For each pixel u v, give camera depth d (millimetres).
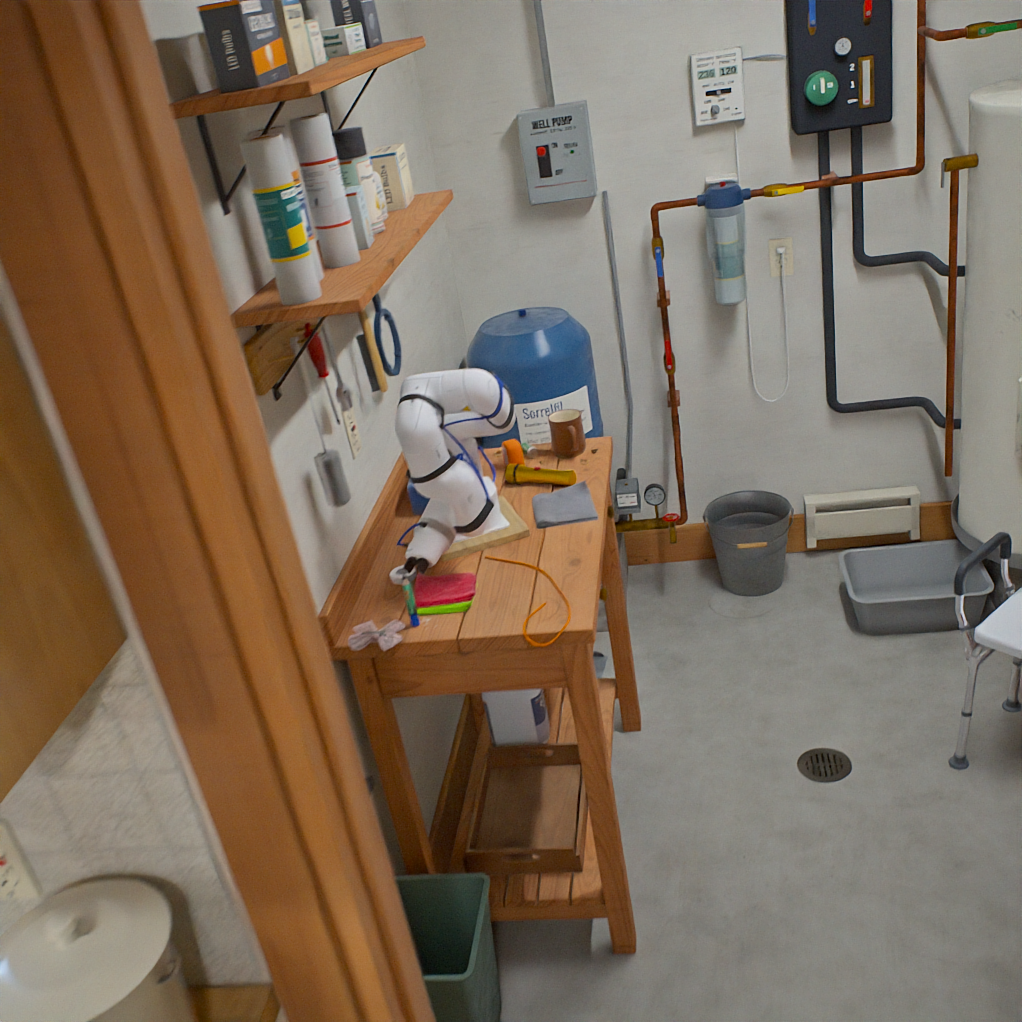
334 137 2051
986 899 2328
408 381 2012
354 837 1216
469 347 3258
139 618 1031
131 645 1063
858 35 2877
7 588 883
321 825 1155
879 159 3126
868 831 2554
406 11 3087
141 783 1150
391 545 2353
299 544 1941
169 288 904
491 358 3143
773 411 3521
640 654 3345
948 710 2886
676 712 3064
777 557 3471
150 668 1081
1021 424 2858
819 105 2968
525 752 2763
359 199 1987
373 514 2341
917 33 2874
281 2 1677
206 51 1738
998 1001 2112
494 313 3475
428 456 1982
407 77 3047
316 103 2251
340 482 2187
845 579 3273
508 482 2545
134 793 1157
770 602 3484
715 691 3121
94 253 865
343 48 2047
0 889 1247
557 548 2219
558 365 3125
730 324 3403
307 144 1821
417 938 2249
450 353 3271
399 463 2571
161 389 934
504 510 2374
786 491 3649
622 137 3179
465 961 2258
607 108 3147
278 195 1650
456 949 2248
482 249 3383
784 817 2638
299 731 1097
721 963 2293
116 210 864
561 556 2186
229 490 983
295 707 1088
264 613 1035
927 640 3172
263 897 1193
